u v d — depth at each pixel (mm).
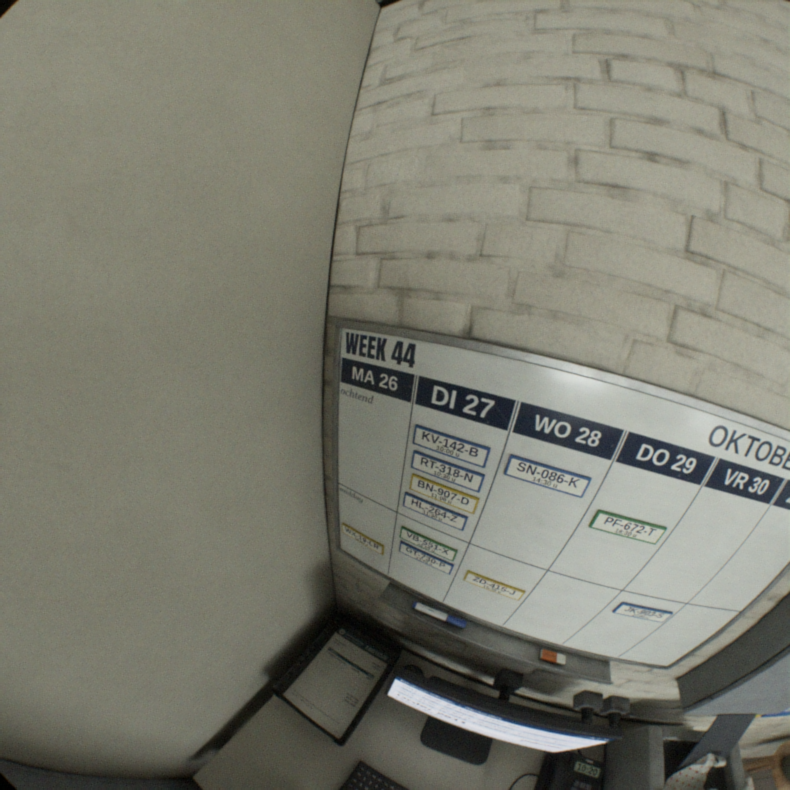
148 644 194
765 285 139
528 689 482
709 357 201
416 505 441
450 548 433
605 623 318
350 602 738
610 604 309
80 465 147
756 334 159
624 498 276
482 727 320
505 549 384
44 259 84
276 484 442
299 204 321
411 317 380
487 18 164
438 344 355
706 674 187
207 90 132
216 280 257
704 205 154
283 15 122
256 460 389
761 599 159
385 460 453
